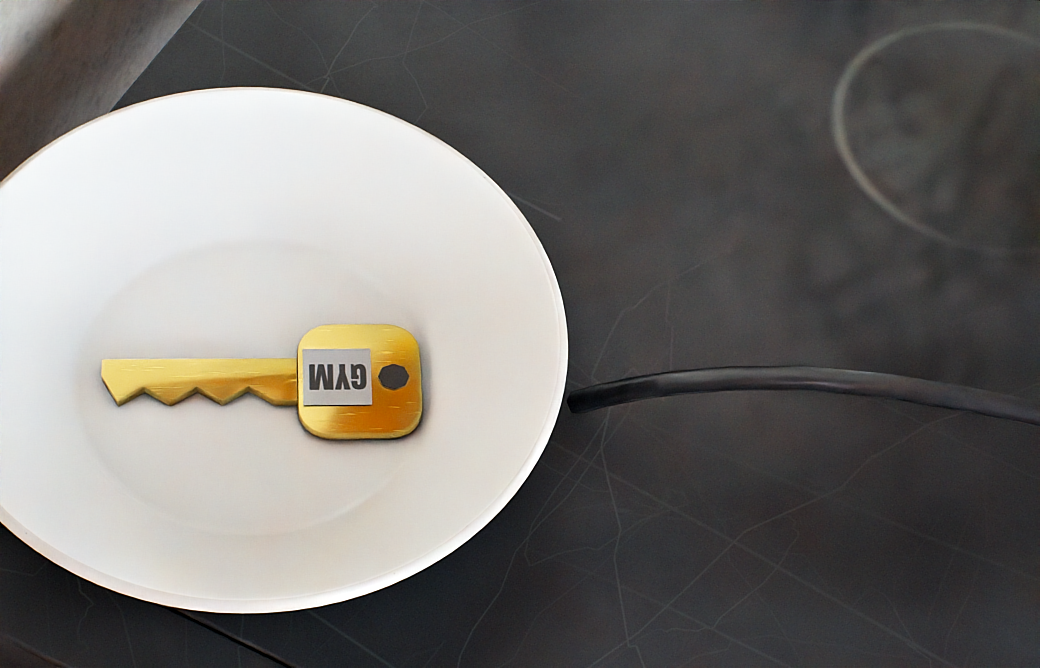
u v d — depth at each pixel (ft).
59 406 1.191
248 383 1.212
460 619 1.173
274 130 1.277
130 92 1.373
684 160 1.383
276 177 1.278
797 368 1.157
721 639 1.181
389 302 1.262
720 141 1.396
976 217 1.378
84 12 1.498
